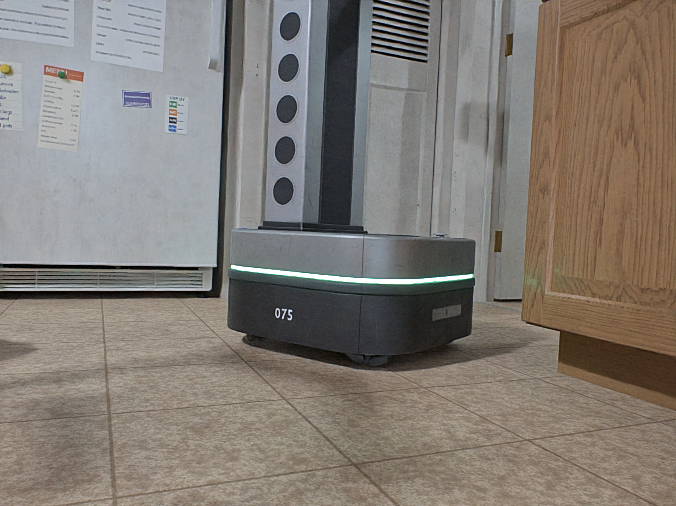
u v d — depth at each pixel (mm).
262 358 1114
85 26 1732
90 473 573
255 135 2001
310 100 1236
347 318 1027
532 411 847
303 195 1237
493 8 2238
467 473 614
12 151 1671
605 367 1005
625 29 861
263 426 731
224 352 1152
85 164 1752
